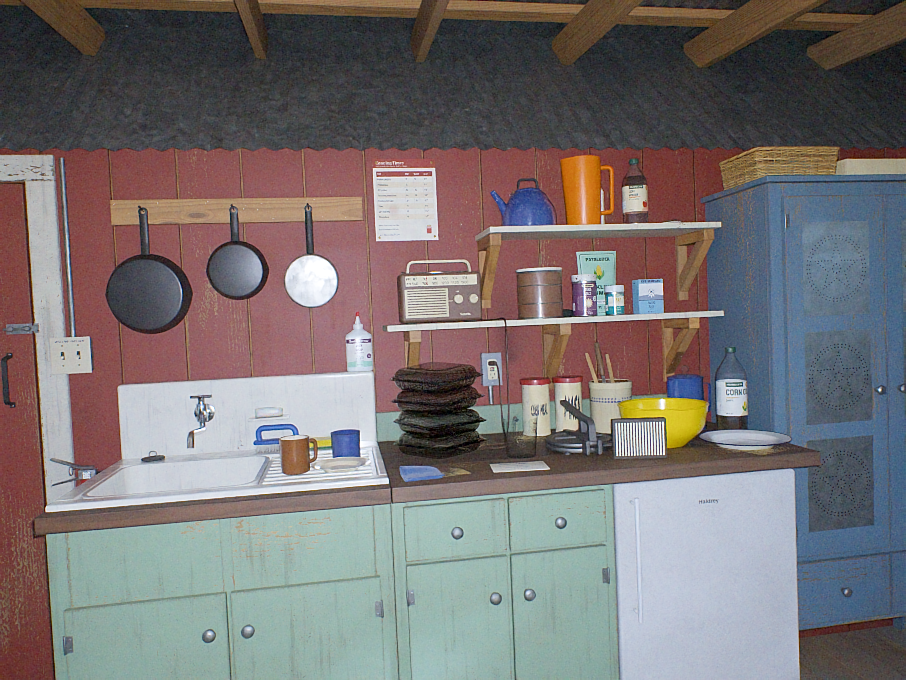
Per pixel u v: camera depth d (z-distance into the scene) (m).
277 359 2.285
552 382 2.431
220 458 2.084
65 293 2.167
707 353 2.551
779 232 2.165
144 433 2.161
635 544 1.860
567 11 2.630
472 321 2.231
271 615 1.663
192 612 1.631
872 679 2.345
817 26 2.862
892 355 2.225
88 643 1.594
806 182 2.175
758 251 2.220
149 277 2.151
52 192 2.137
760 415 2.253
